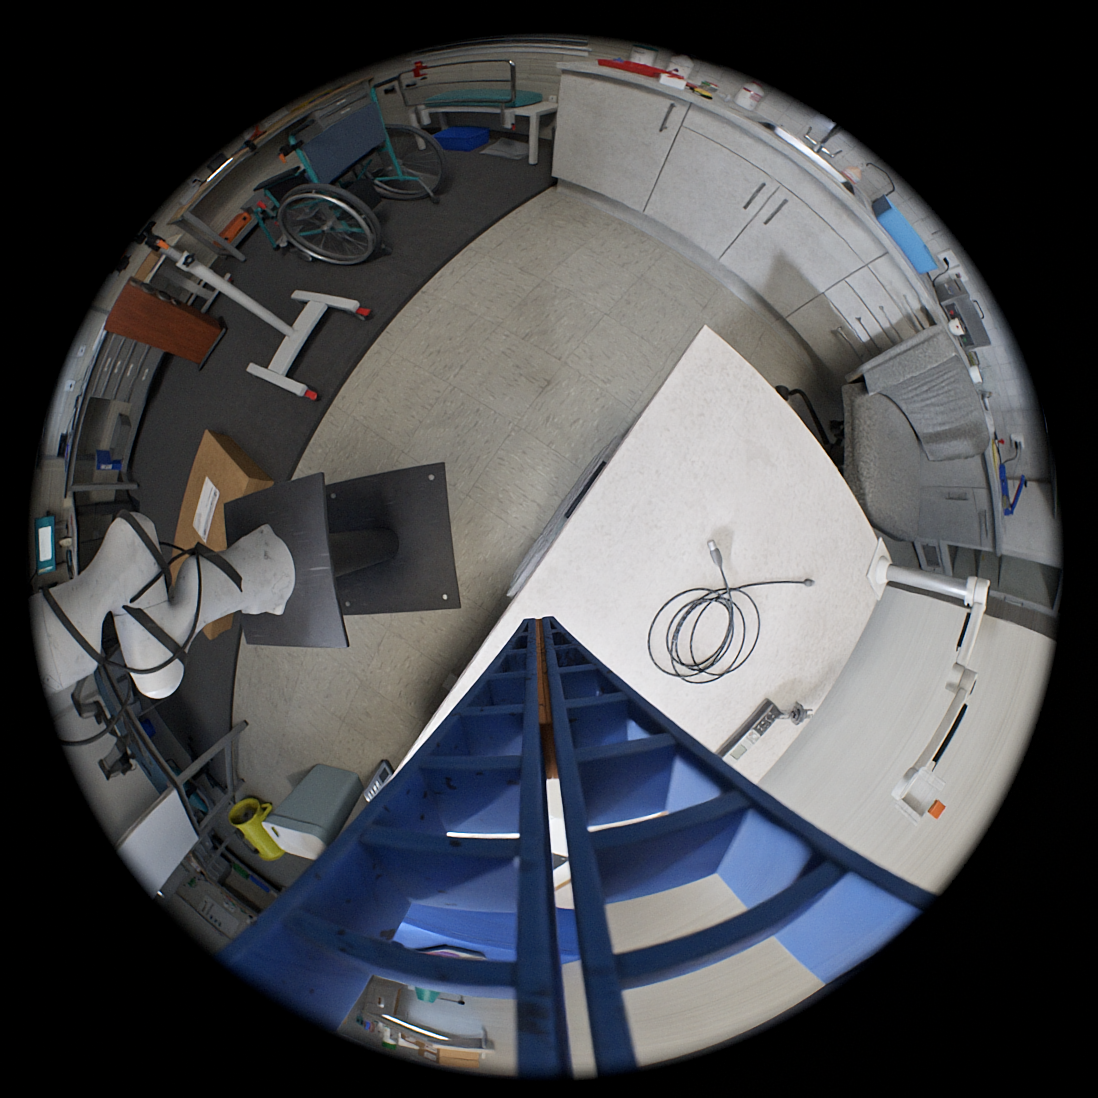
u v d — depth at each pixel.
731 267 0.829
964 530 0.613
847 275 0.434
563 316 1.010
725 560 0.390
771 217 0.443
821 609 0.411
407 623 1.136
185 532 0.860
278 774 1.234
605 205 0.877
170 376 0.843
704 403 0.362
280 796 1.264
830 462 0.379
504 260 0.958
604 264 0.975
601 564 0.383
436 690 1.177
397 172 0.589
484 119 0.550
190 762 1.242
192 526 0.860
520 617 0.387
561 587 0.385
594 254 0.965
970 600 0.160
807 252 0.490
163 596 0.201
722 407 0.363
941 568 0.981
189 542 0.868
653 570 0.387
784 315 0.866
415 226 0.892
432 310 0.980
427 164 0.783
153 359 0.566
